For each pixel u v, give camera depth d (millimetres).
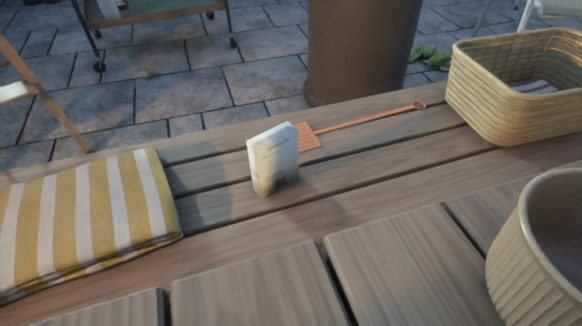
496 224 242
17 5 2435
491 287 183
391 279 211
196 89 1700
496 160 710
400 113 835
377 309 197
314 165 691
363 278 211
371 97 870
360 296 203
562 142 754
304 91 1652
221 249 550
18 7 2409
